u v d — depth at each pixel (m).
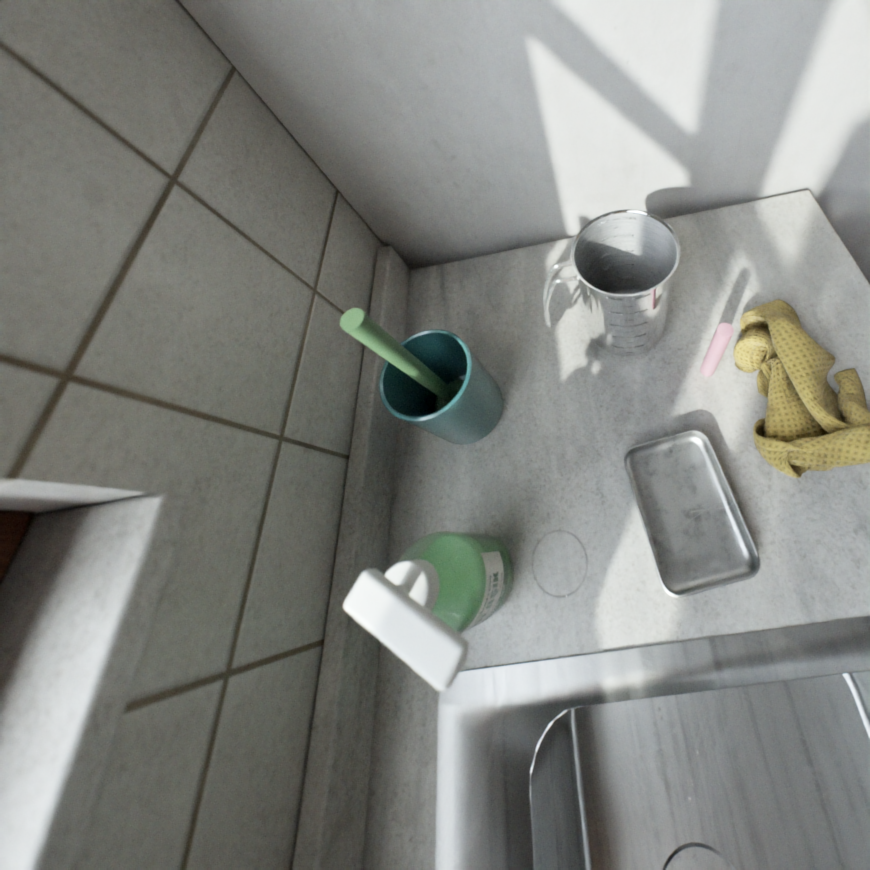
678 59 0.410
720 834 0.402
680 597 0.346
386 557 0.412
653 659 0.343
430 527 0.423
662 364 0.474
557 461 0.437
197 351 0.280
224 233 0.320
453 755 0.332
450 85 0.403
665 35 0.389
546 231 0.605
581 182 0.532
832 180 0.591
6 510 0.227
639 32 0.383
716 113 0.470
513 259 0.588
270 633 0.294
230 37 0.344
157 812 0.212
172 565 0.240
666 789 0.422
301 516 0.342
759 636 0.340
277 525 0.317
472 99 0.418
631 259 0.472
